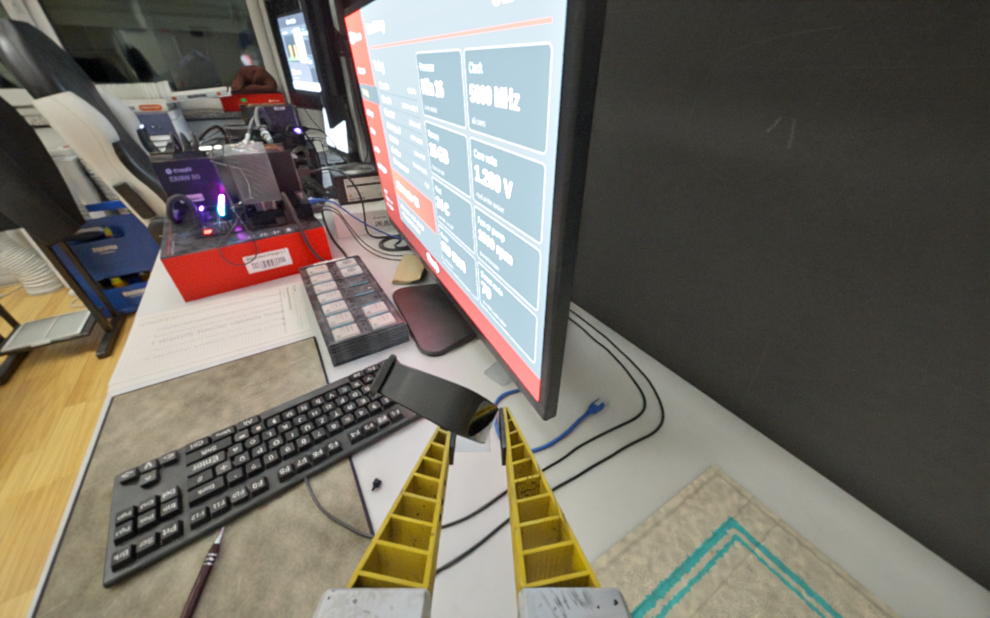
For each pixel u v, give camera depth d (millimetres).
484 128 327
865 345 373
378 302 681
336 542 373
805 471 448
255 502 395
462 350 632
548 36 219
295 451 442
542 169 266
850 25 317
